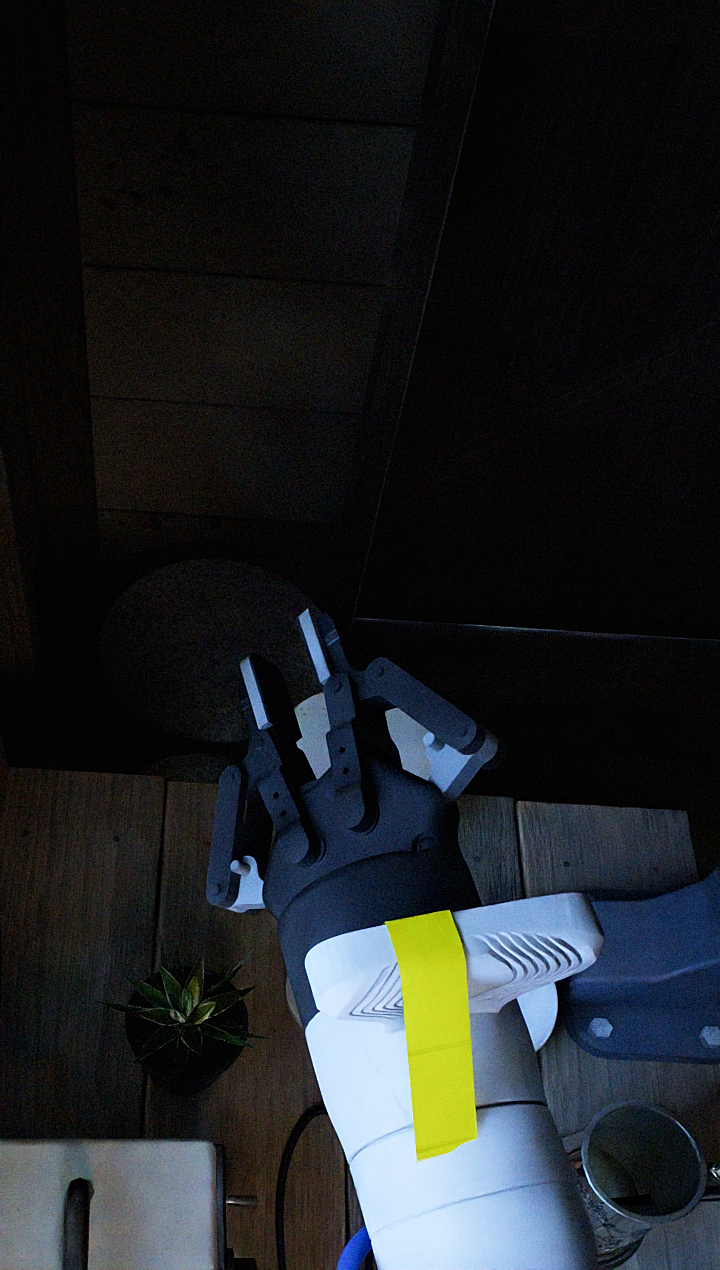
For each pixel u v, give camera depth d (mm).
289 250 1350
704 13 1247
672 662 2162
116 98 1207
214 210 1310
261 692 442
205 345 1468
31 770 939
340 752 403
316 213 1309
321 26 1139
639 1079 844
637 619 2152
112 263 1373
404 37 1145
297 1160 805
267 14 1132
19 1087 819
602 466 1832
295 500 1698
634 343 1632
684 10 1245
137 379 1518
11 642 1139
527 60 1313
